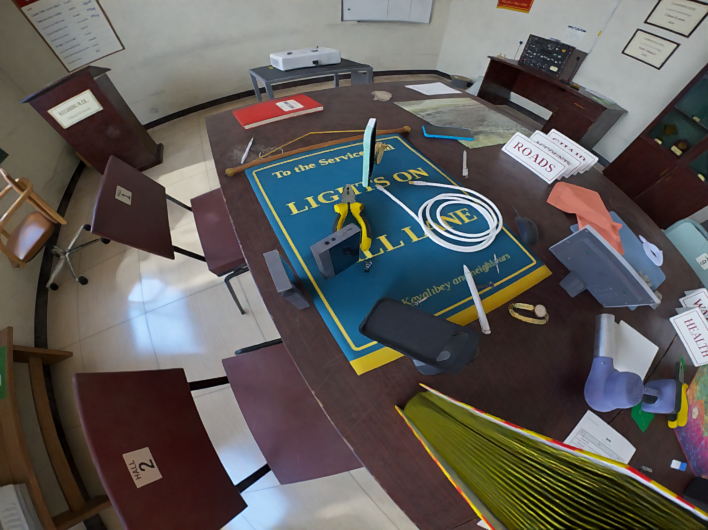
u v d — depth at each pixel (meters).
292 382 0.538
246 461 0.743
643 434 0.229
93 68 0.734
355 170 0.528
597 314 0.364
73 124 0.953
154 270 1.194
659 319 0.350
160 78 1.638
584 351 0.330
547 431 0.265
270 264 0.282
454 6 1.734
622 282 0.277
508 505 0.057
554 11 1.036
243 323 1.070
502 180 0.533
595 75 1.293
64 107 0.806
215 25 1.349
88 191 1.592
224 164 0.550
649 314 0.357
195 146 1.818
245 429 0.823
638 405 0.262
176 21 1.123
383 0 1.578
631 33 0.728
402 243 0.432
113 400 0.251
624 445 0.225
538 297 0.383
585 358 0.323
